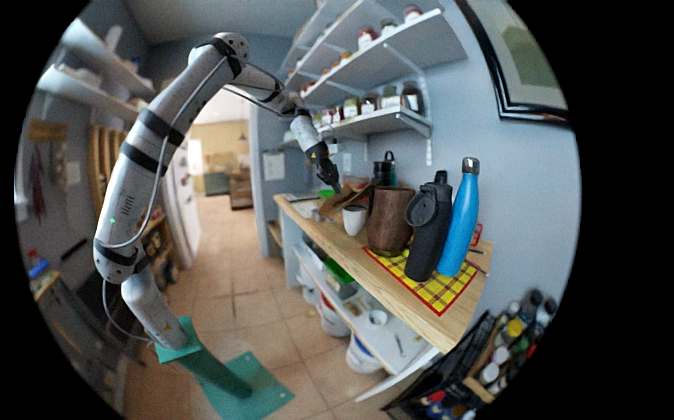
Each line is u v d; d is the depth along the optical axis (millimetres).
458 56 226
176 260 1385
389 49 348
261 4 757
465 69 241
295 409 294
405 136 623
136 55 599
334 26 493
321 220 629
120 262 132
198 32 926
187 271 1413
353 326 499
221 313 964
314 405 316
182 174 1701
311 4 794
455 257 209
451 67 293
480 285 157
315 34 796
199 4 538
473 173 179
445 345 99
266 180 1656
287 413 267
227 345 689
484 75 178
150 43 714
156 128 149
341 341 744
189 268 1471
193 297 1069
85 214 376
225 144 5408
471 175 184
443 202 207
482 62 157
